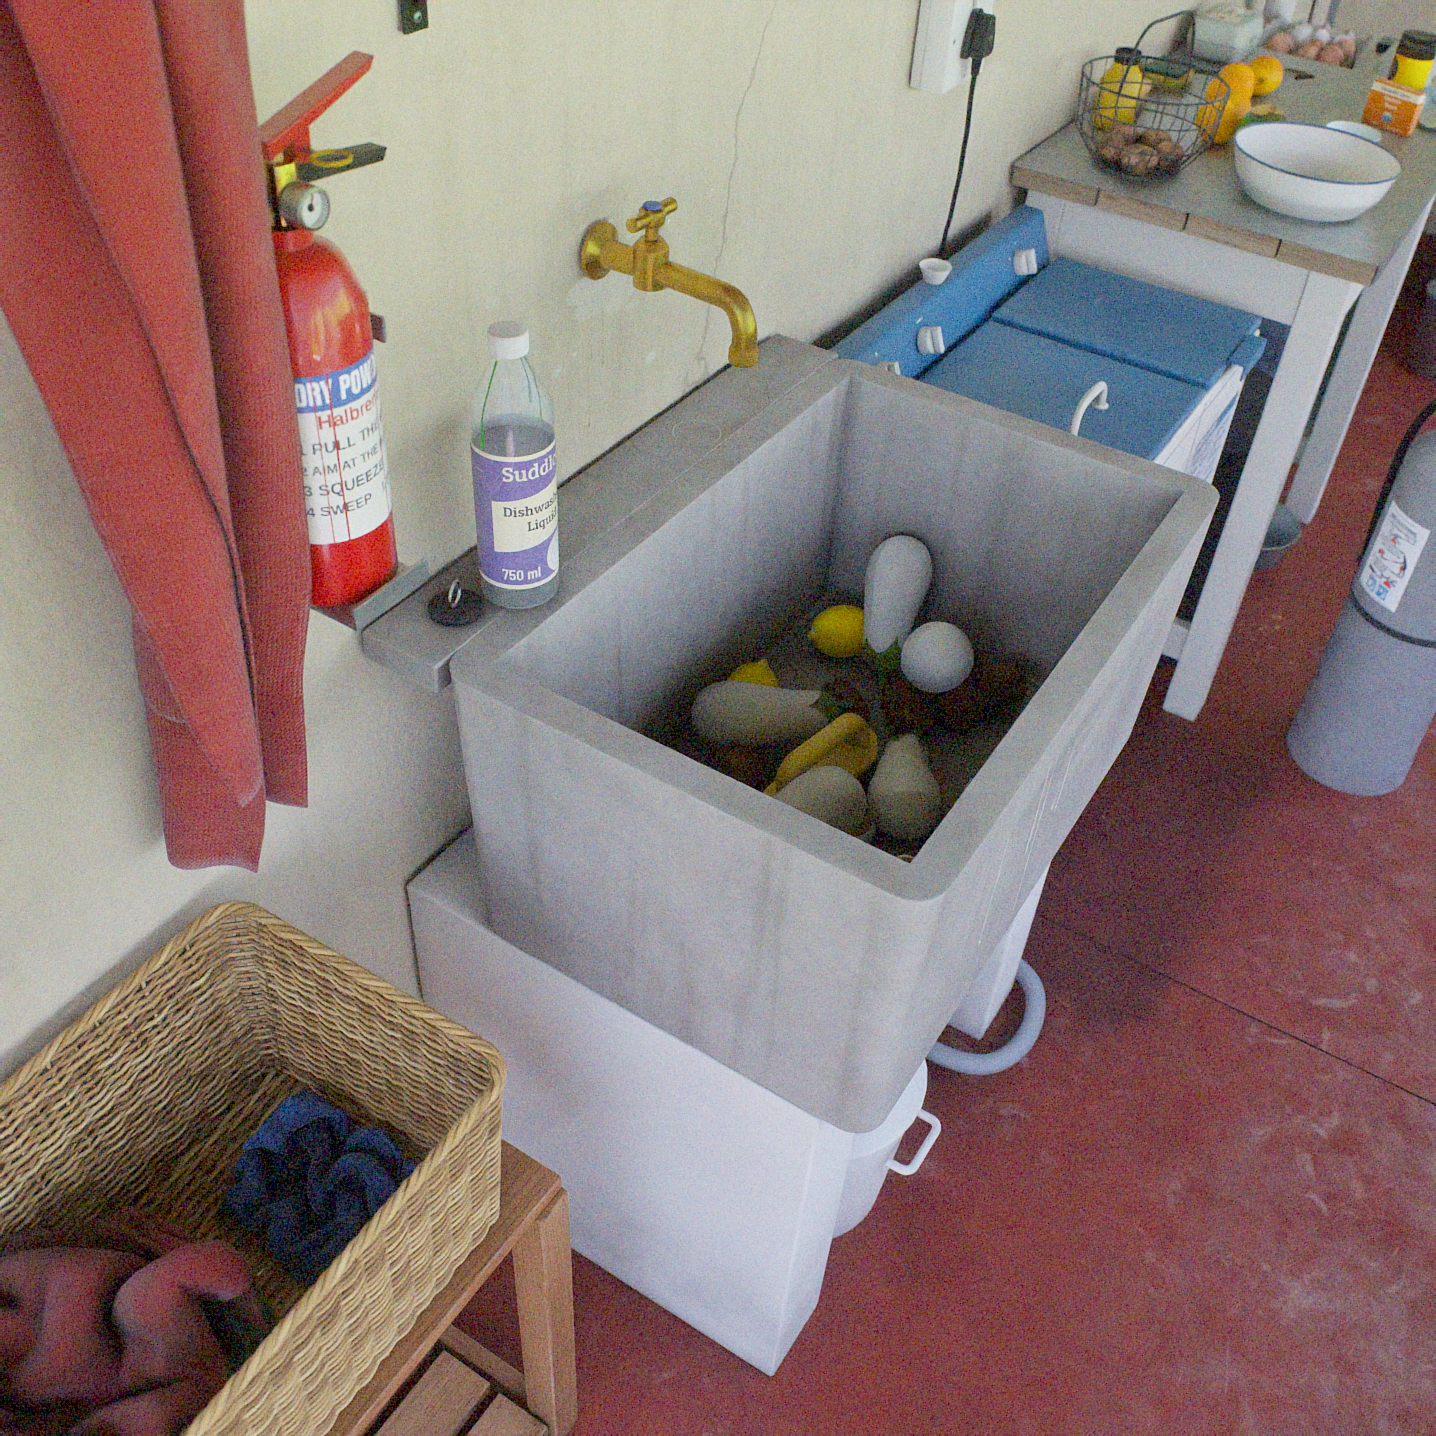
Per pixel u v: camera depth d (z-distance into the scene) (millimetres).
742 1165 1392
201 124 738
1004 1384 1643
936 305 1869
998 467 1567
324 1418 1045
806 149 1573
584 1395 1610
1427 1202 1845
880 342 1764
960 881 1067
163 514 814
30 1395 958
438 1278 1139
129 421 776
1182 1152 1886
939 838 1075
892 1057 1177
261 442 896
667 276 1262
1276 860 2296
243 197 780
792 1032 1211
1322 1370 1671
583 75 1189
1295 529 2920
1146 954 2137
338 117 979
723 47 1352
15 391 847
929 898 1030
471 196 1131
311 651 1189
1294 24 2896
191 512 821
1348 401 2850
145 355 755
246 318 826
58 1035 1067
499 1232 1202
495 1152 1118
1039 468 1540
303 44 927
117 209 701
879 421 1619
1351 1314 1725
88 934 1092
